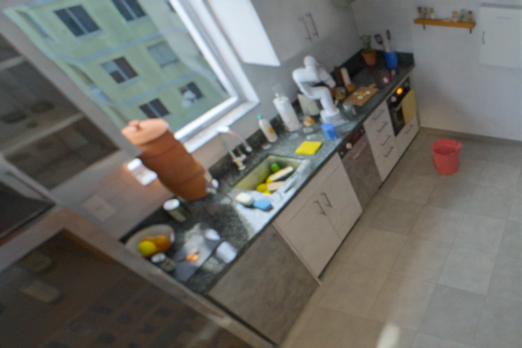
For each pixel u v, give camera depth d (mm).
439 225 3191
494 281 2772
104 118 1410
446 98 3798
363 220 3237
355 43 3443
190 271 1756
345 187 2800
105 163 1442
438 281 2773
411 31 3313
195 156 2101
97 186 1665
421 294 2691
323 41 2992
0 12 1102
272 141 2573
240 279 1940
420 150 4003
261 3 2006
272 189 2276
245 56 2233
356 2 3223
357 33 3442
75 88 1308
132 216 1835
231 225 1988
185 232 1952
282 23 2178
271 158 2497
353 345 2413
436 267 2867
